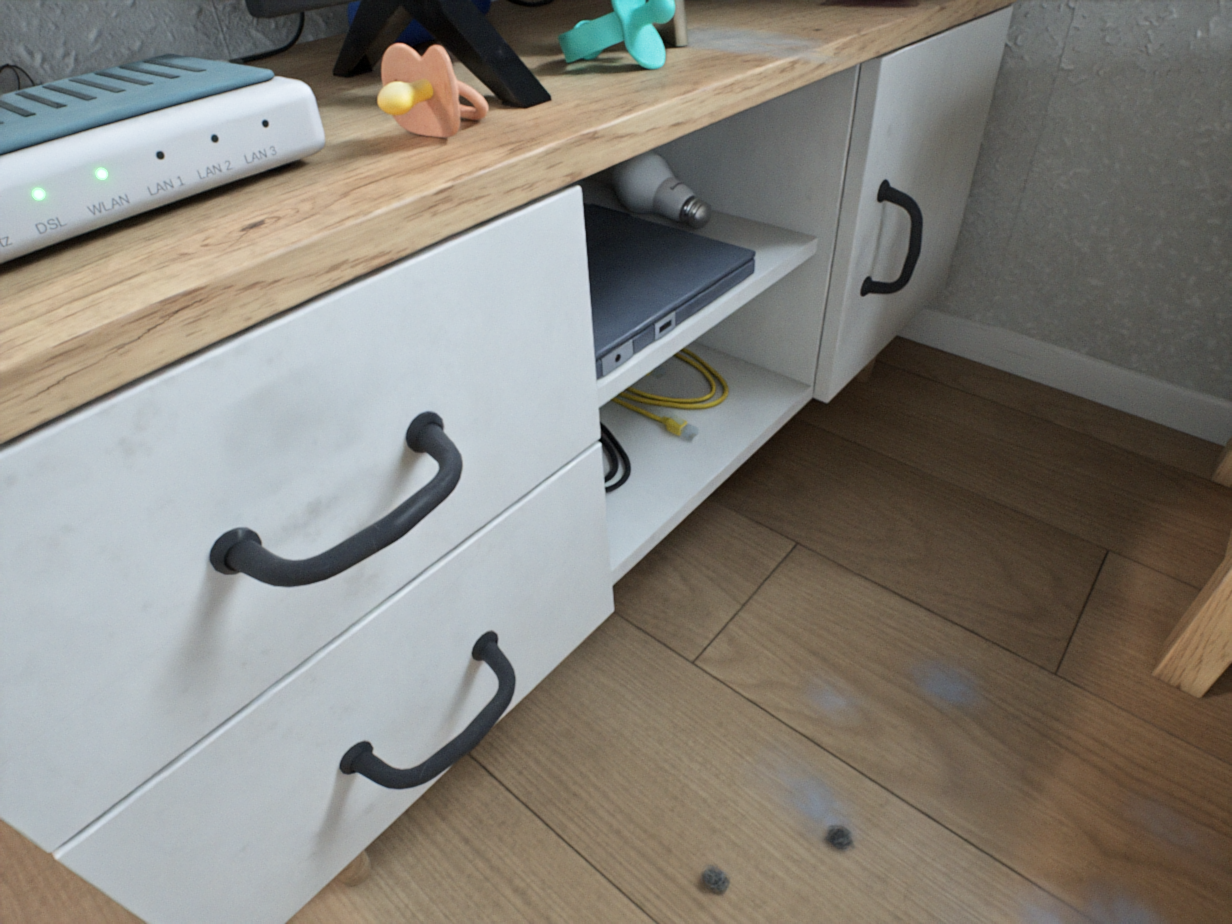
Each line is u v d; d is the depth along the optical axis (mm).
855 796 565
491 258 326
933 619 691
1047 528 773
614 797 575
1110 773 564
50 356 206
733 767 589
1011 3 721
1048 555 744
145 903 315
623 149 362
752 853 536
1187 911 482
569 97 389
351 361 291
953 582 724
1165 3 689
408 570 366
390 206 276
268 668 320
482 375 352
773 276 623
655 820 559
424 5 380
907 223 734
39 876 537
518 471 403
